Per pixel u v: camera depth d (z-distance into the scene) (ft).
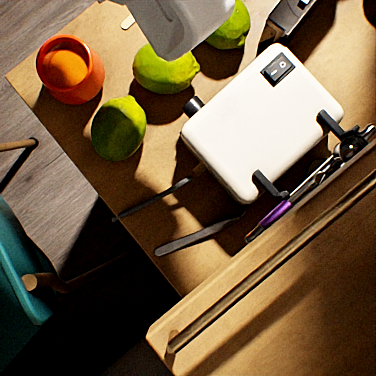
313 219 0.782
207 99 1.919
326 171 1.504
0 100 4.593
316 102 1.682
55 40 1.741
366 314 0.774
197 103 1.753
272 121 1.681
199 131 1.682
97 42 1.935
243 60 1.924
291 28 1.667
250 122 1.681
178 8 1.185
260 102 1.684
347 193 0.708
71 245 4.521
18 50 4.612
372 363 0.770
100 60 1.840
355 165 0.786
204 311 0.706
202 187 1.903
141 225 1.899
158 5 1.273
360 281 0.777
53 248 4.522
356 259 0.778
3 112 4.587
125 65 1.929
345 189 0.784
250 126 1.681
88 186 4.544
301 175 1.900
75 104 1.862
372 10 1.927
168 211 1.901
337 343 0.773
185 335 0.696
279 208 1.503
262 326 0.775
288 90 1.685
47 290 2.270
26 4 4.632
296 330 0.774
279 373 0.772
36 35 4.617
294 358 0.772
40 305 2.008
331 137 1.905
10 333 2.999
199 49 1.928
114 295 4.494
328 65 1.919
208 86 1.921
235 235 1.893
